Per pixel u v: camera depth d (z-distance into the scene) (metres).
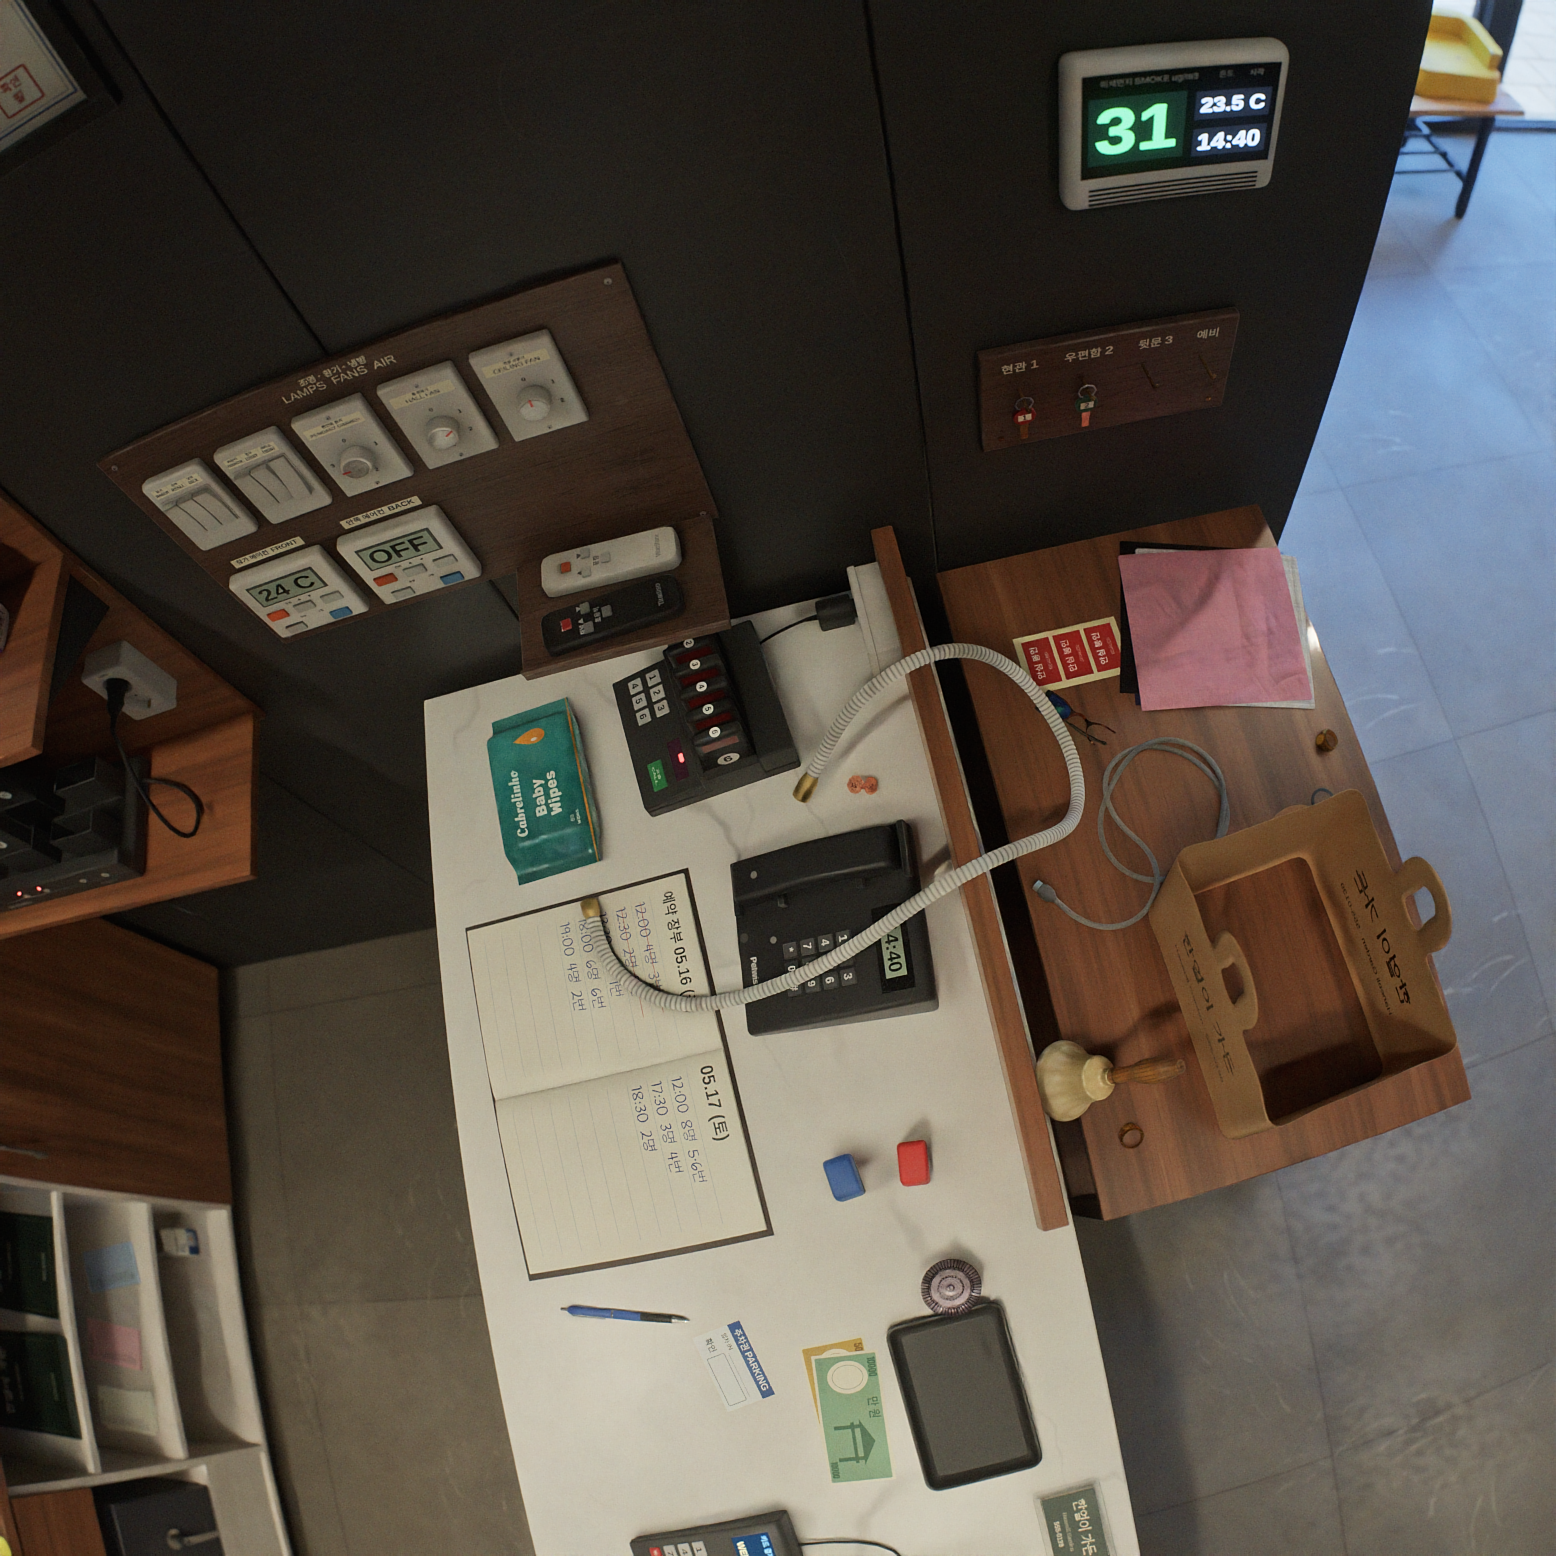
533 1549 1.710
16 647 0.931
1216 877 1.101
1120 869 1.160
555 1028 1.180
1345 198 0.881
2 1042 1.459
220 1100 2.059
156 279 0.732
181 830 1.281
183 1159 1.865
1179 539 1.309
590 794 1.266
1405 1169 1.762
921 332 0.996
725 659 1.277
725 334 0.956
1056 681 1.259
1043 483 1.251
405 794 1.668
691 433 1.071
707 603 1.135
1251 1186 1.810
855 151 0.791
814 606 1.349
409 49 0.622
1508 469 2.290
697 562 1.157
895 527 1.283
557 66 0.668
